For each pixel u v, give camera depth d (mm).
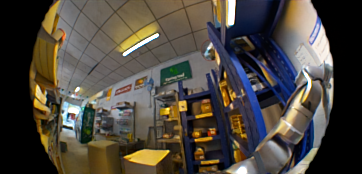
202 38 1925
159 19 1389
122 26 1324
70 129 3203
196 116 1206
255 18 315
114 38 1504
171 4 1159
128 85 2790
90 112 2884
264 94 554
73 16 616
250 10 280
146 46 1929
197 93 1355
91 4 680
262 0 205
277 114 338
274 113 351
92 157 605
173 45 2040
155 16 1319
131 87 2685
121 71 2620
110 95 3071
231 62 418
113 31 1351
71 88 2882
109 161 745
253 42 570
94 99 3810
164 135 1331
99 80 2832
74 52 1320
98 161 616
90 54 1629
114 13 1036
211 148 1241
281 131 77
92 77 2542
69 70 1761
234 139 635
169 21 1460
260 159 80
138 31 1527
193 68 2097
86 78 2497
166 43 1954
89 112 2831
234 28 393
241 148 444
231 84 514
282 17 227
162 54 2270
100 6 806
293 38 214
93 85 3088
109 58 1980
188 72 2090
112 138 1704
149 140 1654
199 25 1600
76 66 1764
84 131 2230
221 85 776
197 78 1943
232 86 502
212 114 1139
